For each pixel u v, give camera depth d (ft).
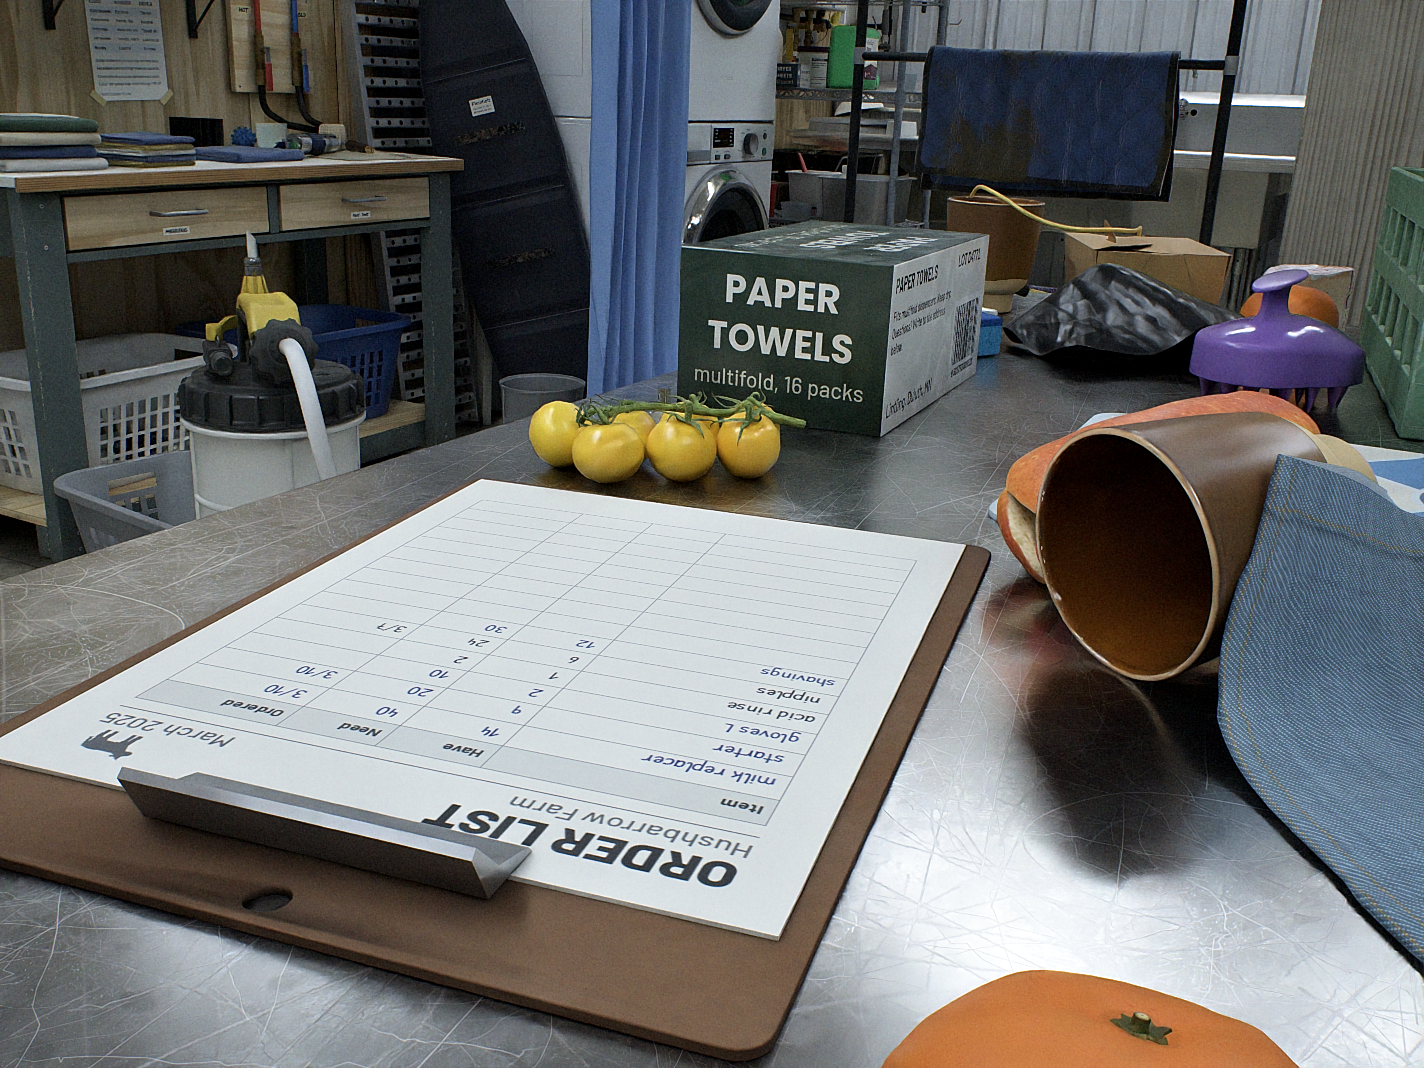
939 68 10.667
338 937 0.906
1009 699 1.329
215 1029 0.829
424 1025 0.840
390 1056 0.812
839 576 1.607
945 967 0.916
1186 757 1.225
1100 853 1.063
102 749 1.133
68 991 0.858
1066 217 19.335
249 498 6.727
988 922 0.968
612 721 1.219
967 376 2.818
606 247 11.172
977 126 10.657
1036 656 1.434
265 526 1.745
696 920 0.937
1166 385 2.848
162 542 1.672
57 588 1.513
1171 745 1.247
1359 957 0.945
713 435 2.096
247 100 12.085
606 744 1.176
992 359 3.056
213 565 1.601
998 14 21.250
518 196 13.249
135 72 11.025
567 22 13.023
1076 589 1.477
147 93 11.159
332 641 1.366
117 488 9.974
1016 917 0.975
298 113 12.632
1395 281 2.848
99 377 9.478
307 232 10.685
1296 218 4.005
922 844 1.066
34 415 9.006
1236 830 1.105
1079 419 2.512
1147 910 0.990
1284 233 4.034
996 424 2.448
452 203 13.399
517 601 1.490
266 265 12.631
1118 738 1.257
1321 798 1.142
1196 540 1.527
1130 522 1.507
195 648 1.337
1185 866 1.050
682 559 1.643
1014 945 0.943
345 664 1.314
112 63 10.827
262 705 1.223
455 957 0.890
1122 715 1.304
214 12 11.604
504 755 1.150
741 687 1.298
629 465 1.953
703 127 13.325
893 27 22.130
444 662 1.328
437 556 1.620
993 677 1.378
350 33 12.294
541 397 12.013
